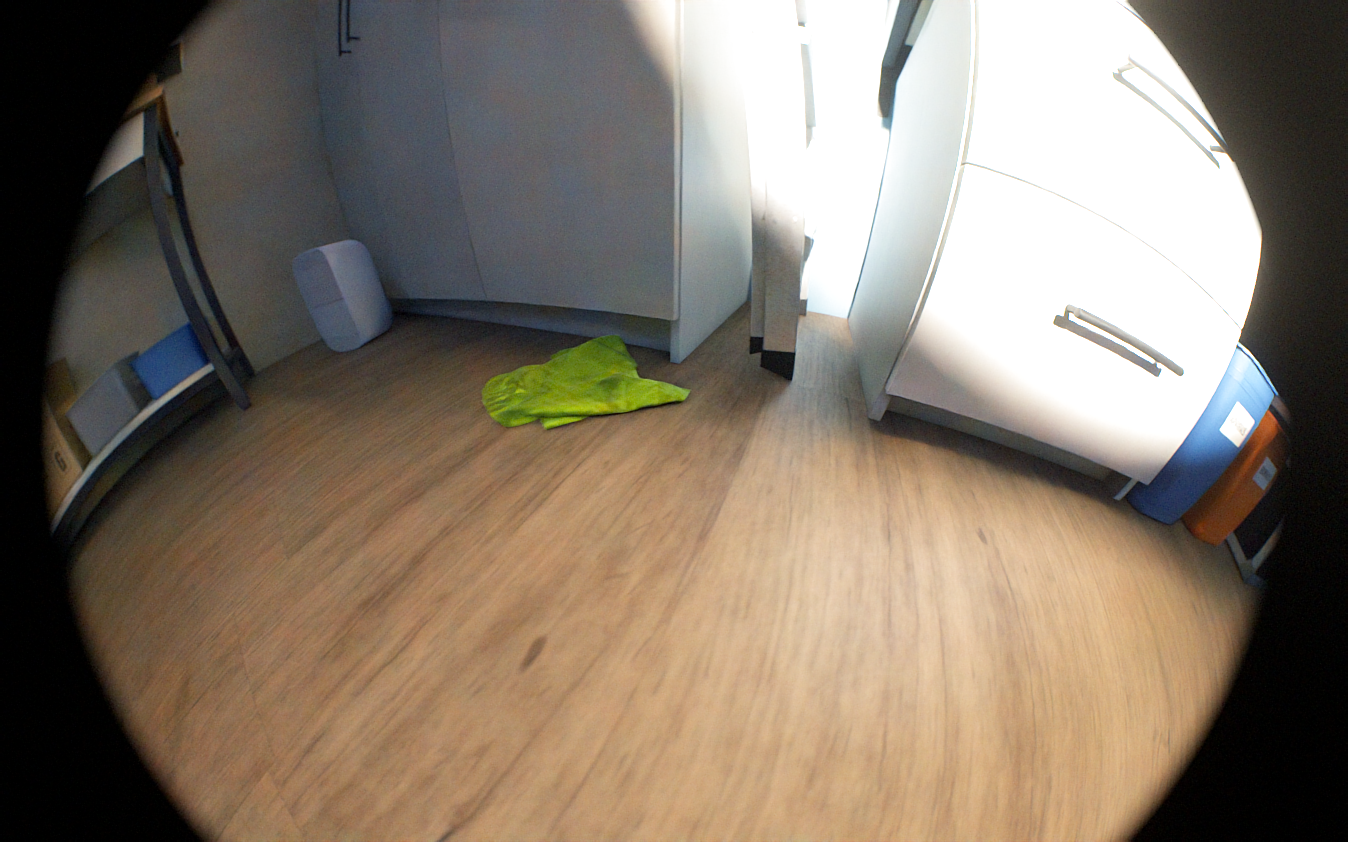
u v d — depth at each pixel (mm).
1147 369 119
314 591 163
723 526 242
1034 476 259
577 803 95
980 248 190
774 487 275
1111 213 91
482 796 89
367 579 183
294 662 113
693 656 162
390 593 178
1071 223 125
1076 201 112
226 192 324
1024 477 260
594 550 224
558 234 426
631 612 186
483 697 134
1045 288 170
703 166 359
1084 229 119
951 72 143
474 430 350
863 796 87
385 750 94
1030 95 86
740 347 555
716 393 416
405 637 155
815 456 309
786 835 78
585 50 237
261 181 422
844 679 142
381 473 284
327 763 71
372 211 628
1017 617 143
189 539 146
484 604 183
